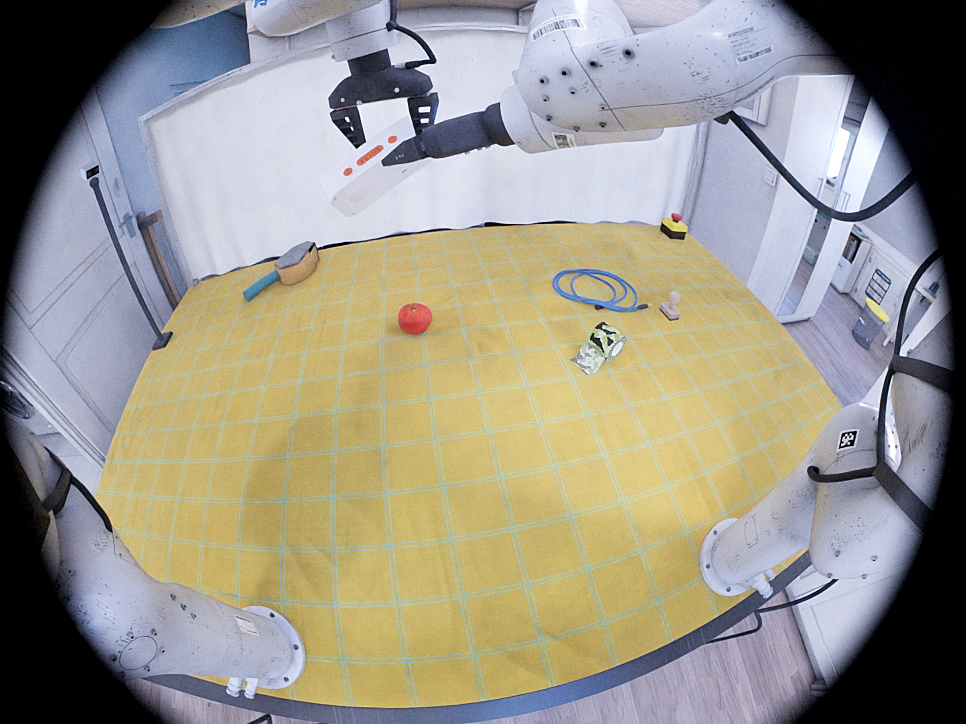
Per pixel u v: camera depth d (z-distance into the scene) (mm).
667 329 730
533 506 473
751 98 116
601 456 524
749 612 312
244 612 274
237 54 1802
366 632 344
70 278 720
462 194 981
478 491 491
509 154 925
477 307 778
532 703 279
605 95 147
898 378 134
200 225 836
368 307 787
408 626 355
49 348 623
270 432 553
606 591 379
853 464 161
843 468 170
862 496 128
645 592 370
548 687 292
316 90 675
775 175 1110
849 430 186
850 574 128
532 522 456
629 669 297
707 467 494
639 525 441
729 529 370
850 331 2004
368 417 580
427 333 721
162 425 545
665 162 969
